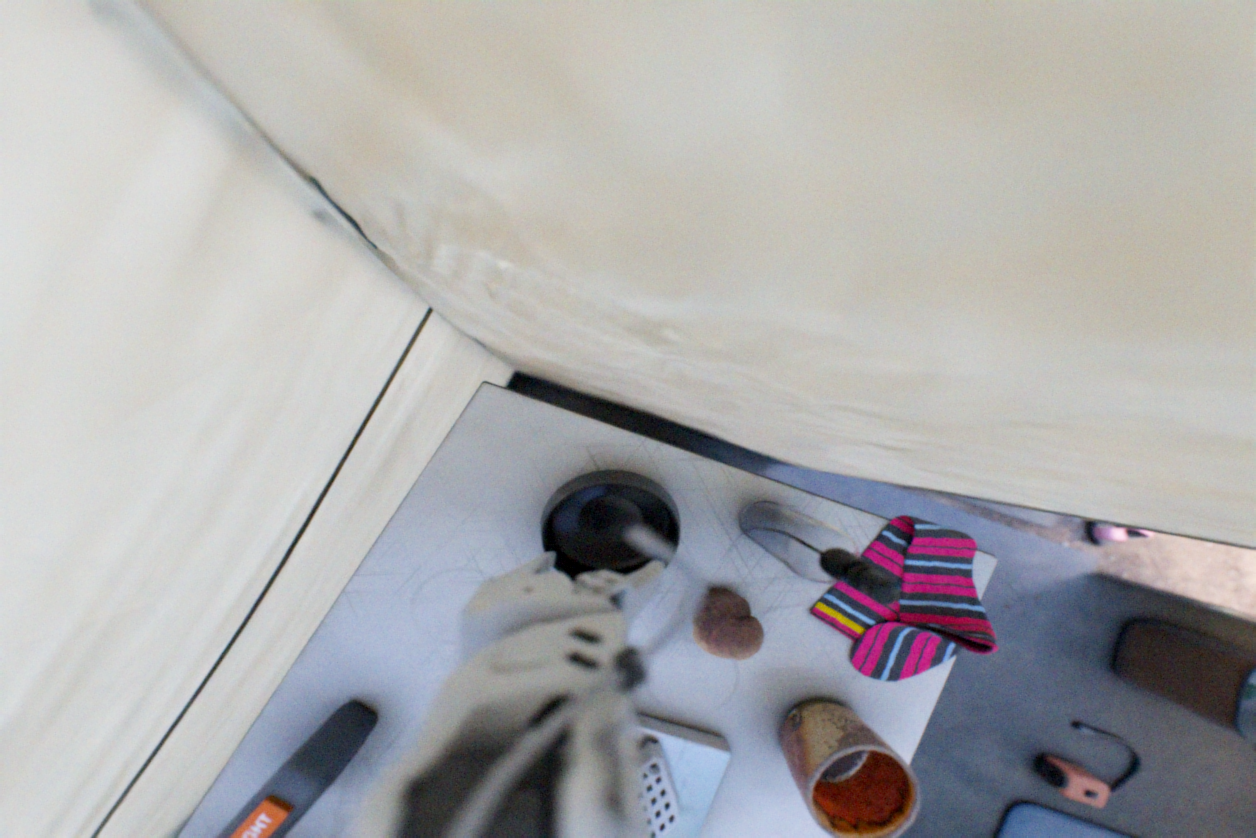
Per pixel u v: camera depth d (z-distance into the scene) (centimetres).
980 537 119.9
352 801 28.0
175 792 58.4
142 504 22.7
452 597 30.1
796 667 30.5
